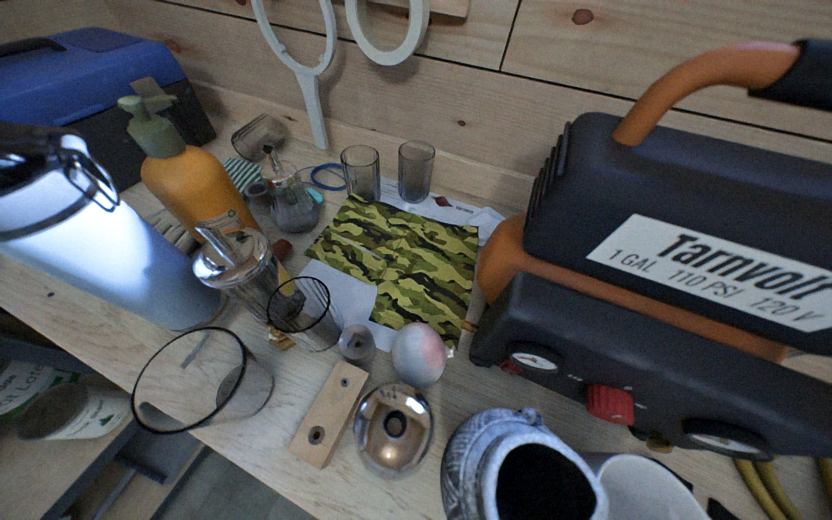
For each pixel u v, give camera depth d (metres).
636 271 0.197
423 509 0.251
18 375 0.540
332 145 0.584
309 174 0.544
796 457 0.290
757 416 0.171
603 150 0.175
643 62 0.305
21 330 0.634
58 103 0.379
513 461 0.247
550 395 0.316
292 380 0.312
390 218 0.475
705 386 0.175
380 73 0.440
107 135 0.437
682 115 0.325
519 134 0.421
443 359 0.281
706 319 0.223
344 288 0.388
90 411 0.536
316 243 0.431
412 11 0.310
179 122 0.521
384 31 0.390
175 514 0.866
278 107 0.566
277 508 0.885
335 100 0.515
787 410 0.168
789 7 0.241
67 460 0.559
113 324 0.342
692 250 0.168
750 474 0.271
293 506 0.890
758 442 0.180
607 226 0.180
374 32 0.363
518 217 0.294
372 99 0.481
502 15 0.324
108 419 0.573
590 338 0.191
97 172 0.443
